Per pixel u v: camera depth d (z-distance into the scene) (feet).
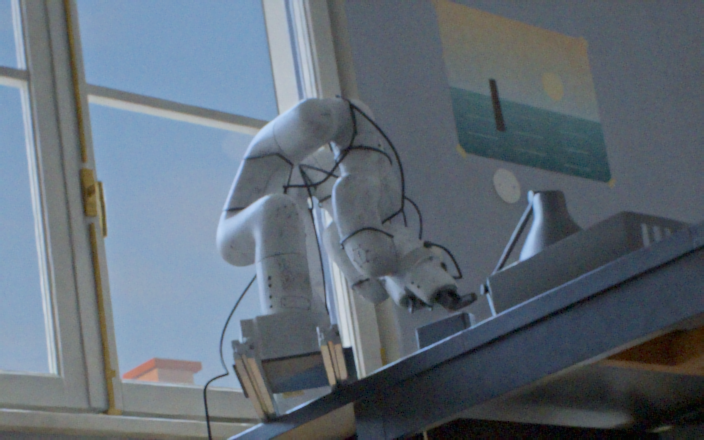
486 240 13.302
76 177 10.980
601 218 14.338
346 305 12.320
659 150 15.184
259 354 8.115
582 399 8.759
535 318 7.267
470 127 13.589
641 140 15.053
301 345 8.123
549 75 14.469
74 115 11.170
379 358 12.292
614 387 8.608
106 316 10.843
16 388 10.255
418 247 8.805
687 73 15.850
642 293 6.846
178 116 11.844
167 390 10.977
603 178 14.521
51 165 10.926
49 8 11.261
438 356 7.719
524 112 14.096
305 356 8.009
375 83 13.022
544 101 14.315
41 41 11.181
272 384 8.393
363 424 8.116
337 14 13.156
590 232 7.135
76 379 10.551
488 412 8.746
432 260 8.809
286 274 8.293
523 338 7.341
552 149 14.188
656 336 6.862
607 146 14.701
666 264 6.762
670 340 7.419
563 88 14.541
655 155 15.121
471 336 7.562
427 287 8.686
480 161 13.546
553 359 7.197
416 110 13.234
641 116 15.164
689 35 16.067
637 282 6.870
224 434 10.898
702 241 6.607
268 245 8.344
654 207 14.874
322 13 13.015
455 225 13.121
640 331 6.842
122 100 11.501
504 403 8.609
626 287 6.913
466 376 7.598
